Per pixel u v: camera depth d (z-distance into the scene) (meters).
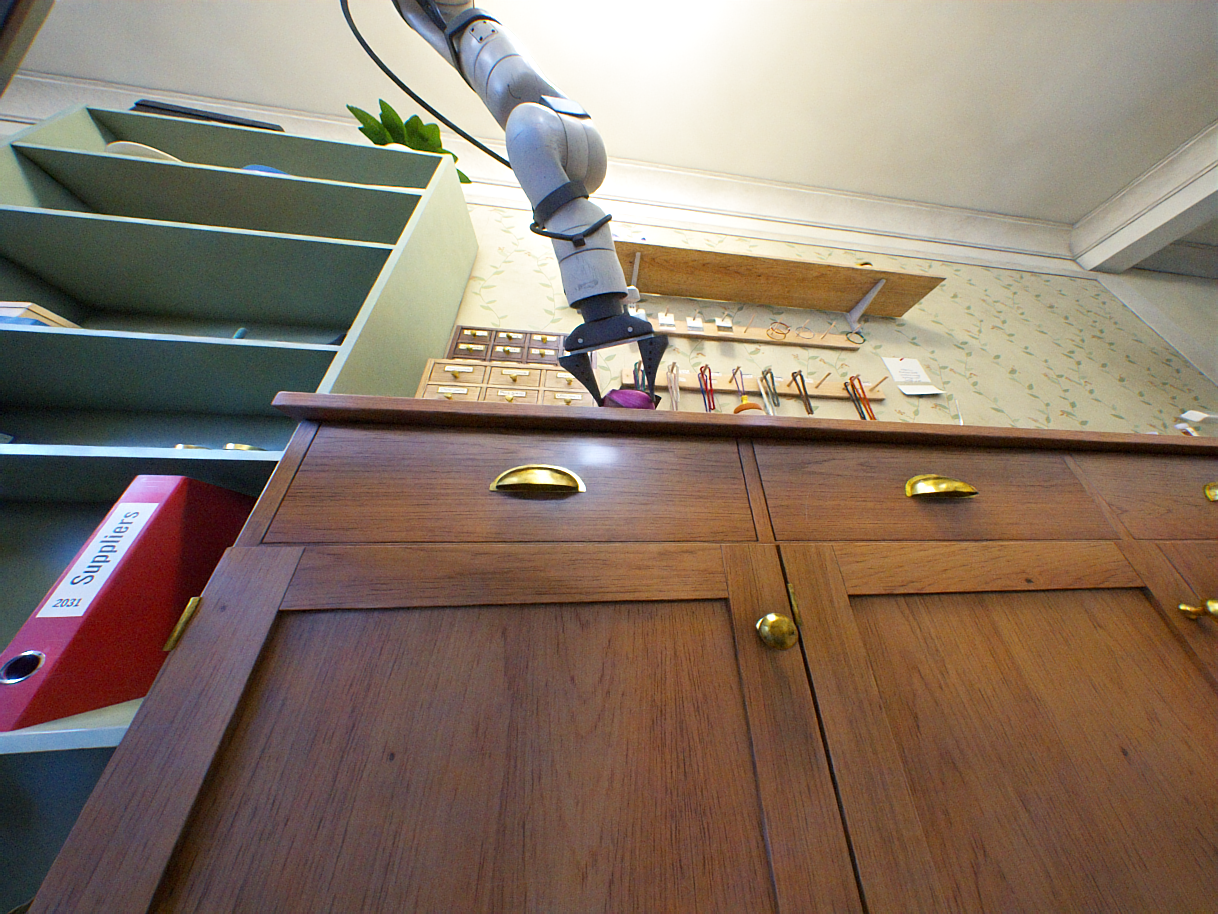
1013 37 1.146
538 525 0.356
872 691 0.304
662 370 1.038
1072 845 0.274
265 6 1.053
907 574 0.363
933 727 0.302
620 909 0.226
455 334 0.772
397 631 0.285
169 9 1.055
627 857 0.238
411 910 0.214
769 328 1.207
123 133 0.865
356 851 0.223
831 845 0.250
